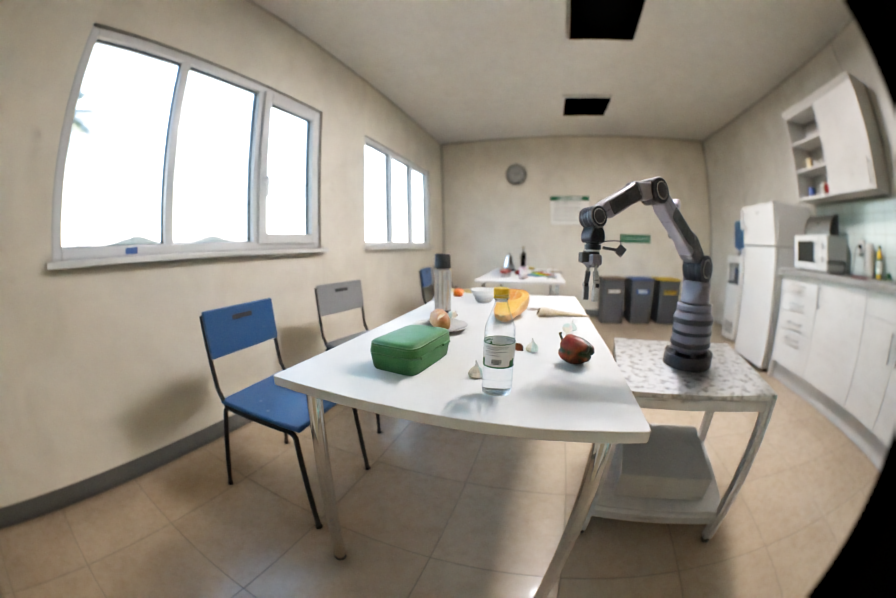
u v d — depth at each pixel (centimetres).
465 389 63.8
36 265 66.0
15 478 37.2
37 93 52.4
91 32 66.5
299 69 197.7
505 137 449.9
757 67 110.5
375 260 311.2
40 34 41.5
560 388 59.6
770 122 142.8
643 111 282.6
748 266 175.7
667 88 215.6
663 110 264.6
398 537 90.3
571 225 423.8
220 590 54.7
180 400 127.7
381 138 315.7
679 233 74.0
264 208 183.0
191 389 134.6
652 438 92.8
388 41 215.6
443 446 151.2
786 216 123.5
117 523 64.3
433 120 394.4
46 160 65.1
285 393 117.4
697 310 74.9
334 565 75.5
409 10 175.6
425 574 72.4
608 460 75.4
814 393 68.3
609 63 206.9
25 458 46.1
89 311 88.7
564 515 90.2
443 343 81.8
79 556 37.7
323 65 221.6
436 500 110.5
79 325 83.9
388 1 165.2
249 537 82.3
